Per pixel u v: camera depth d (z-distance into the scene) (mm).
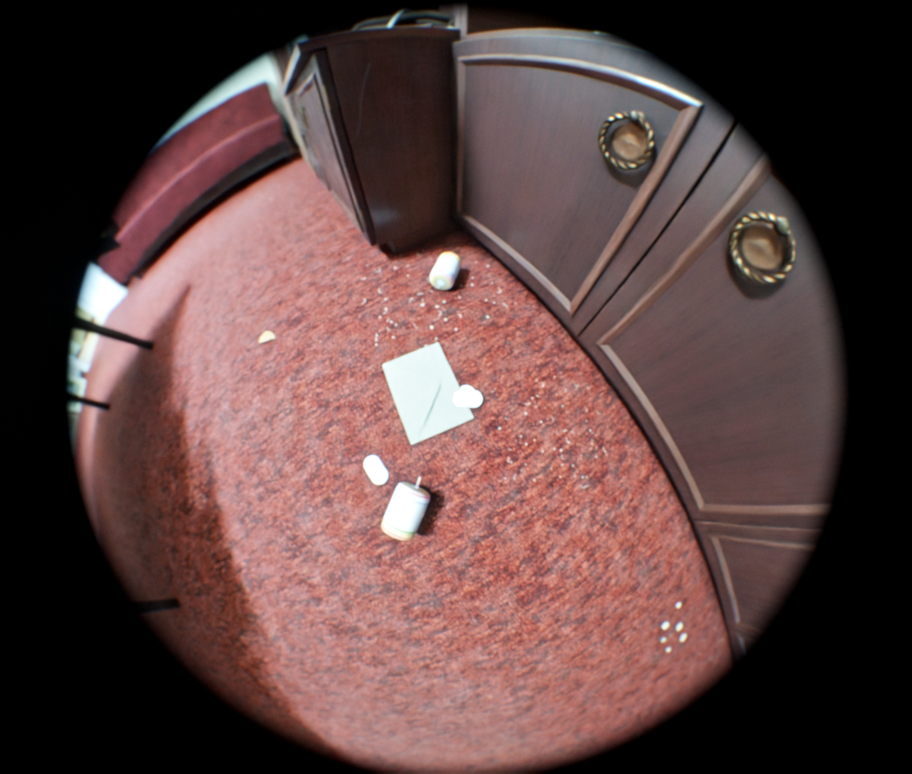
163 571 209
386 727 155
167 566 220
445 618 274
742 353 134
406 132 254
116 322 552
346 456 362
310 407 388
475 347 432
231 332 449
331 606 269
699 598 240
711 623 199
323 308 464
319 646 232
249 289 501
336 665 218
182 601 193
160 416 362
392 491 346
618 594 276
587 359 430
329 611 265
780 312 78
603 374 418
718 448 197
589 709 163
